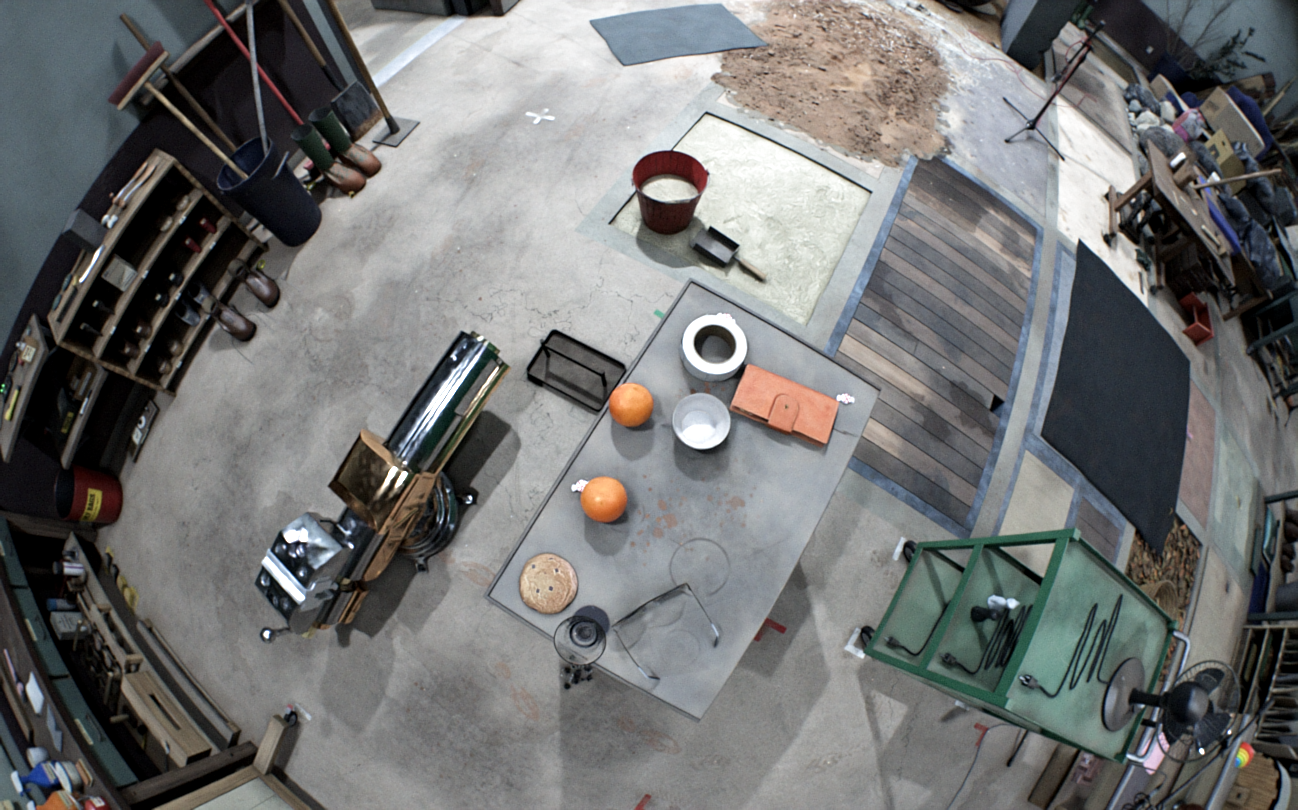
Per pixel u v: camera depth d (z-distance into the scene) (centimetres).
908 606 151.6
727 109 215.8
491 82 222.9
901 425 179.2
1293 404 184.0
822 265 196.5
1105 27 285.1
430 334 188.0
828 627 163.0
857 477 174.9
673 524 88.0
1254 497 166.4
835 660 160.2
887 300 191.5
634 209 202.6
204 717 143.2
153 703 120.1
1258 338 195.0
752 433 91.5
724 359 94.7
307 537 119.2
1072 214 209.0
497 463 176.6
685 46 228.6
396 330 188.7
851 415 92.3
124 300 133.5
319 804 143.6
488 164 207.7
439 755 152.0
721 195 204.5
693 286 98.2
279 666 157.6
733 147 211.4
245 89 151.4
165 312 157.6
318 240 200.6
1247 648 133.4
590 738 154.8
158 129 121.2
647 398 86.2
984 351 186.6
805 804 147.1
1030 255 199.7
